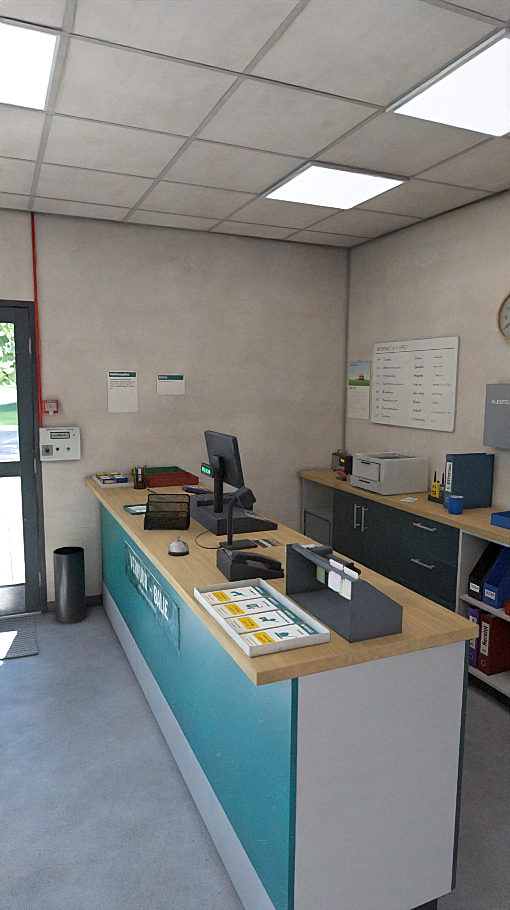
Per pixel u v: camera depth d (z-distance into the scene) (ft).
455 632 5.395
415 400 13.326
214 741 6.680
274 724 5.122
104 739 8.815
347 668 4.988
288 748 4.883
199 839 6.916
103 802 7.506
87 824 7.134
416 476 12.708
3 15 5.679
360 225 13.219
